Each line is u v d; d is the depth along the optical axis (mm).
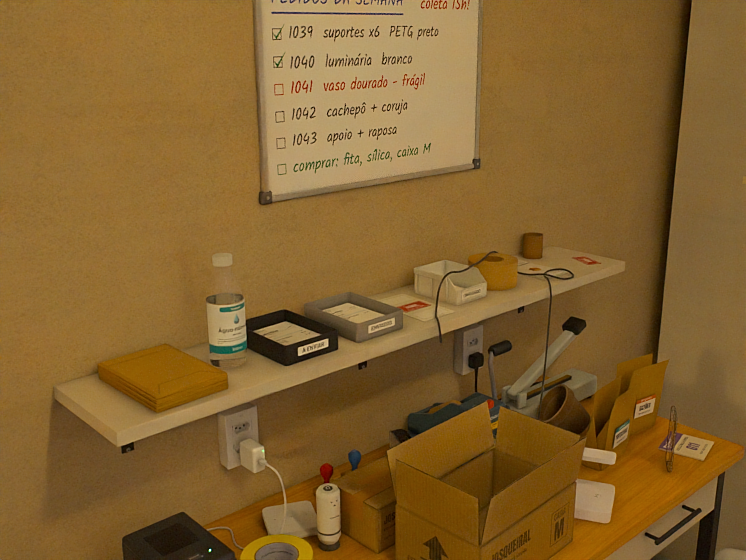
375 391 1970
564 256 2208
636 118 2495
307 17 1610
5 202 1308
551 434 1631
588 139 2348
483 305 1819
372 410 1977
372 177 1811
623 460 1948
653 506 1760
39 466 1437
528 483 1449
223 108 1536
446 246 2034
